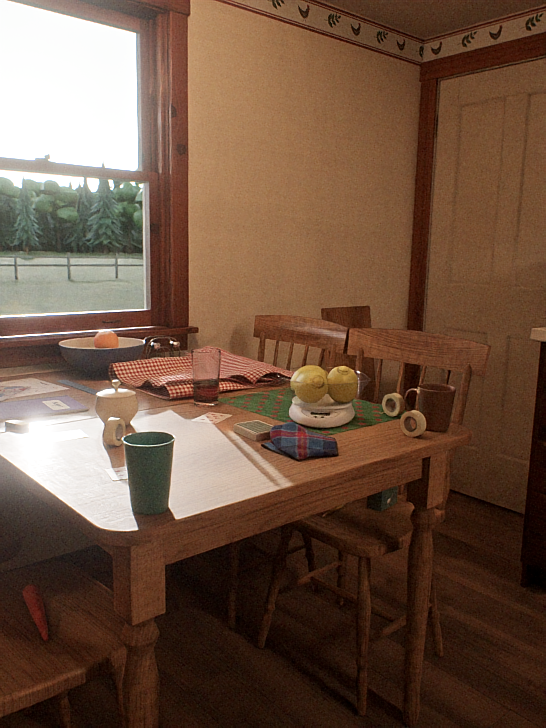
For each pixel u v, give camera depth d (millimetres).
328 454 1246
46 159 2022
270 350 2686
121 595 1002
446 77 2947
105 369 1919
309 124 2641
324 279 2828
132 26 2197
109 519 941
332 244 2828
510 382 2877
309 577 1956
